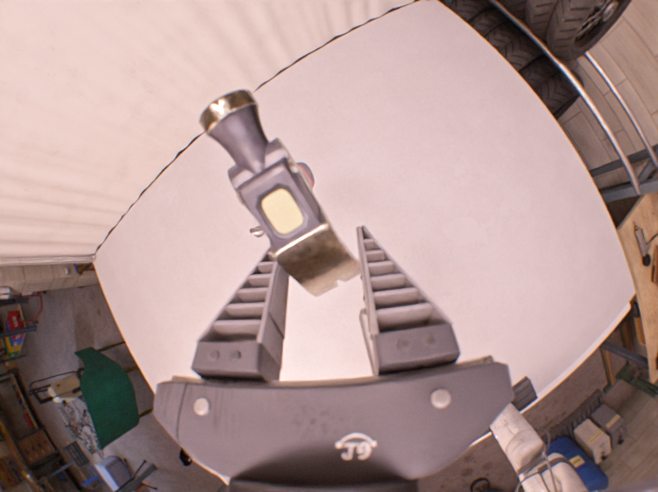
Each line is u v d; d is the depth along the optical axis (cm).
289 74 71.3
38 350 226.9
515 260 60.4
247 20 48.0
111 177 63.0
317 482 5.4
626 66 49.2
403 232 65.6
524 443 38.6
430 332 8.7
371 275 12.4
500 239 61.2
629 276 51.8
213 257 74.1
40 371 229.4
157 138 65.3
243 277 72.4
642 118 55.9
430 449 5.6
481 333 61.6
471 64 62.2
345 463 5.7
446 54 63.5
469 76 62.4
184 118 65.2
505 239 61.0
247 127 10.5
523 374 58.8
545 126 58.4
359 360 66.9
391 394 7.0
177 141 71.7
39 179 40.9
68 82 30.5
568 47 44.8
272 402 7.3
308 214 11.3
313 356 68.9
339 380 8.8
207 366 8.7
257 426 6.7
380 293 10.6
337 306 68.0
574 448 98.6
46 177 42.6
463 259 62.9
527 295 59.5
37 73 23.0
